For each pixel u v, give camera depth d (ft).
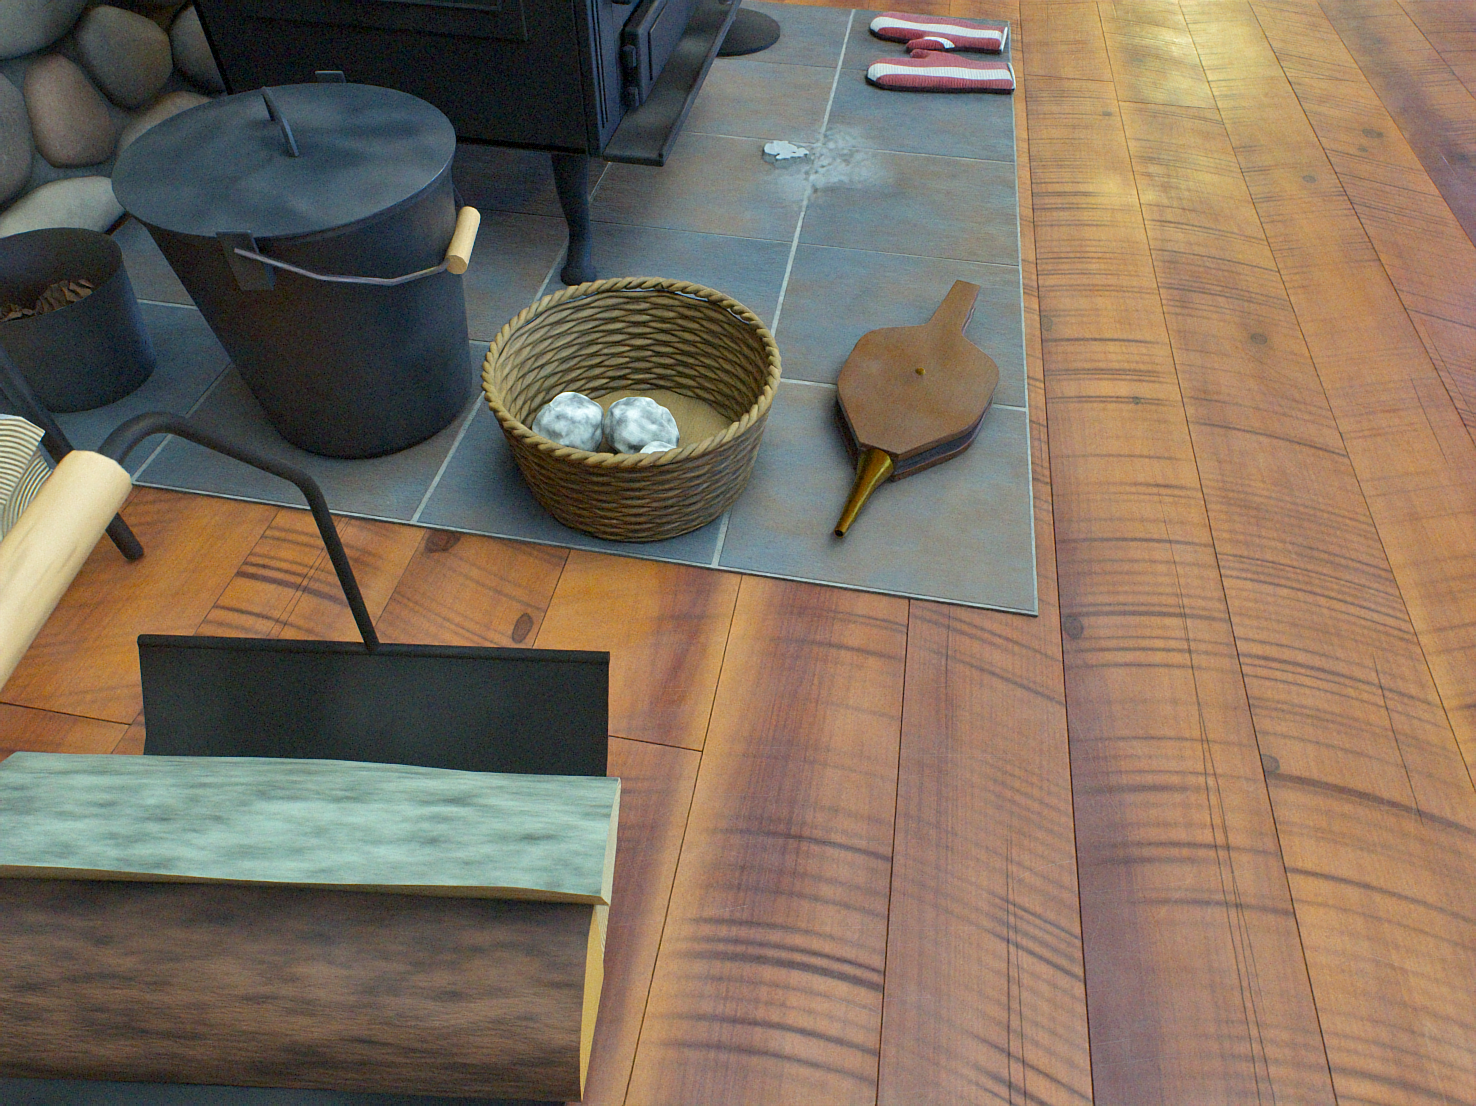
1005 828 2.433
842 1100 2.019
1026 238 4.351
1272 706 2.688
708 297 3.229
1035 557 3.034
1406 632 2.869
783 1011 2.134
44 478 2.642
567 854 1.727
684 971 2.189
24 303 3.517
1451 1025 2.135
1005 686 2.721
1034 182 4.703
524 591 2.932
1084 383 3.649
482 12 3.266
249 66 3.582
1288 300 4.041
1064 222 4.449
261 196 2.580
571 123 3.521
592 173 4.674
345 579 2.031
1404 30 6.082
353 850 1.737
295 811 1.785
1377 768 2.562
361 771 1.901
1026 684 2.727
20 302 3.505
